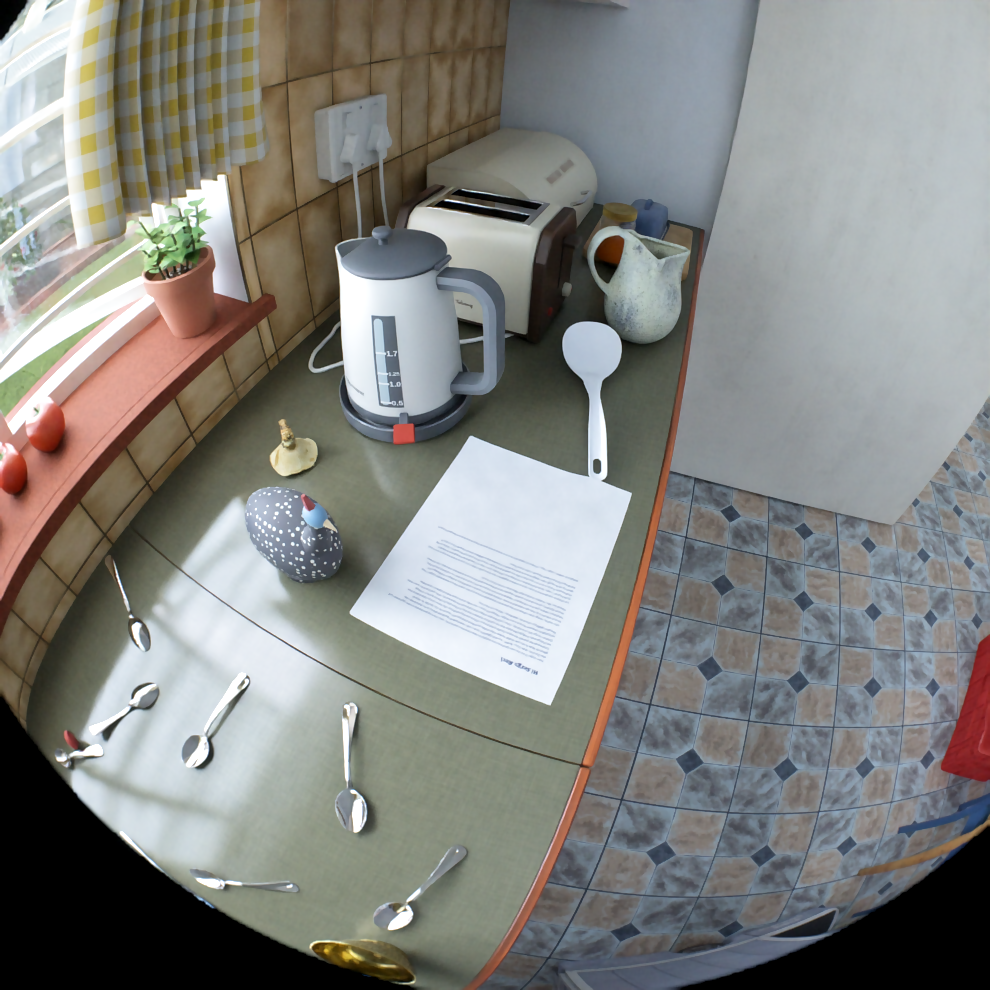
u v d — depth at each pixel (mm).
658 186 1273
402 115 847
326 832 253
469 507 565
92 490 393
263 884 168
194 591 417
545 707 392
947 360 1191
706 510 1680
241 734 310
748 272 1281
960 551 1509
